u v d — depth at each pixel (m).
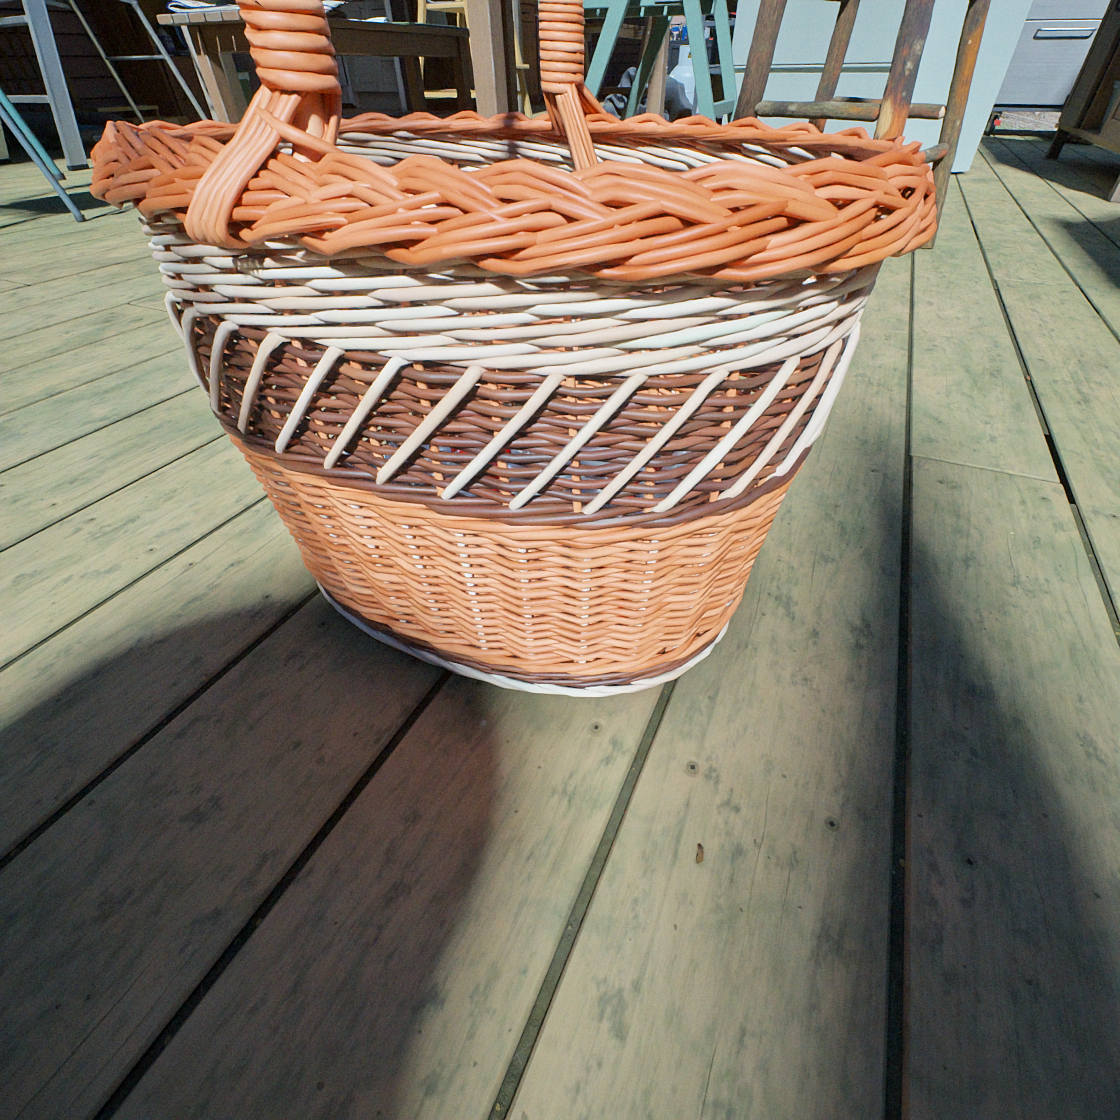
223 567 0.472
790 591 0.447
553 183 0.177
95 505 0.541
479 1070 0.234
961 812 0.314
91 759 0.340
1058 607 0.433
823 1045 0.239
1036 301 1.000
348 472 0.275
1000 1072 0.233
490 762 0.337
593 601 0.296
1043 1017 0.246
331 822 0.315
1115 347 0.834
